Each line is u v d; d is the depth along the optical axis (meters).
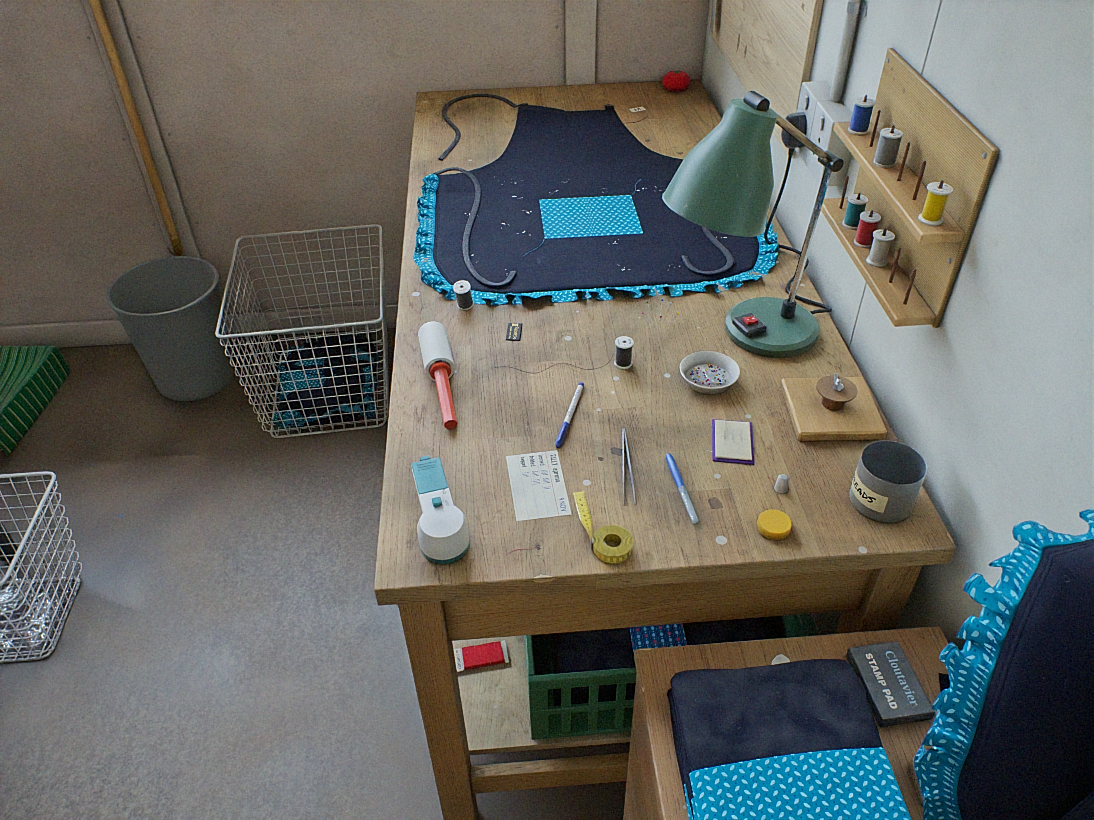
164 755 1.792
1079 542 0.689
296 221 2.616
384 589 1.115
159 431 2.526
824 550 1.151
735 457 1.275
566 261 1.688
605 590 1.216
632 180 1.932
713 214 1.221
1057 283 0.944
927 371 1.245
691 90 2.306
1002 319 1.051
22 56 2.250
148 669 1.943
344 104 2.397
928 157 1.185
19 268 2.645
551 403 1.379
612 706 1.513
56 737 1.825
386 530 1.188
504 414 1.361
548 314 1.559
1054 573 0.692
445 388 1.367
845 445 1.298
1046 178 0.951
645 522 1.192
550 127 2.141
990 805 0.804
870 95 1.372
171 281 2.631
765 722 1.042
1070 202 0.915
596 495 1.230
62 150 2.419
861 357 1.470
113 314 2.777
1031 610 0.707
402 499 1.230
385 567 1.141
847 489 1.232
